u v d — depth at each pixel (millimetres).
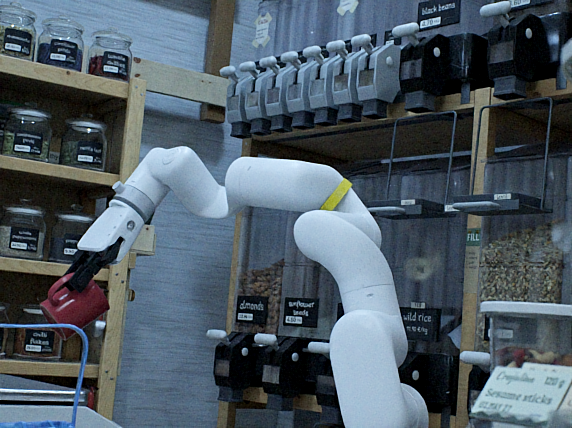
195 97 2979
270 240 3242
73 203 2848
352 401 1343
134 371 2950
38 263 2475
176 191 1739
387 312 1434
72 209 2845
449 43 2318
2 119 2630
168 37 3084
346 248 1446
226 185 1632
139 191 1740
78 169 2549
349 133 2731
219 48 3060
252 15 3260
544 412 593
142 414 2956
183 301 3054
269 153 2929
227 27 3080
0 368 2407
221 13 3072
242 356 2631
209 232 3120
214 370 2649
